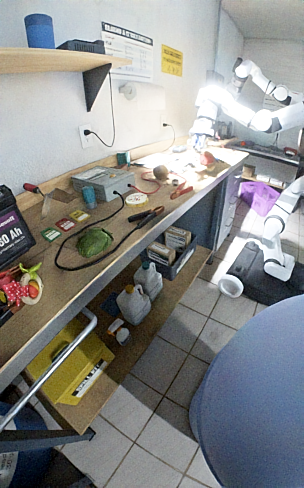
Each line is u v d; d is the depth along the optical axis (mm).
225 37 1469
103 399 678
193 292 1439
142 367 974
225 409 198
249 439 147
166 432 701
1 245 370
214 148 1524
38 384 249
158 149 1331
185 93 1352
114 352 873
